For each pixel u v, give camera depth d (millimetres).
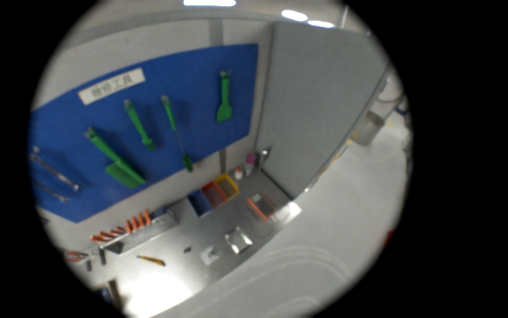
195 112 520
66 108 250
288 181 839
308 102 504
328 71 375
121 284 500
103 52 244
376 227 1181
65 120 262
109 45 243
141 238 695
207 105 531
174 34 314
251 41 456
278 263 1157
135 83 332
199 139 625
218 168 914
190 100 474
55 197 338
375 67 245
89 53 225
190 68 398
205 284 539
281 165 837
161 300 470
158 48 317
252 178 981
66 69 210
